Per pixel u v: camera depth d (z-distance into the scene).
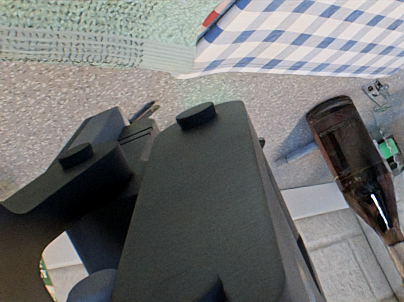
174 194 0.058
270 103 0.704
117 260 0.083
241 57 0.529
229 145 0.067
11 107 0.448
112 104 0.527
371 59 0.684
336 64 0.648
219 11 0.458
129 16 0.364
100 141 0.104
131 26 0.366
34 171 0.564
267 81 0.645
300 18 0.527
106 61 0.349
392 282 1.211
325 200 1.175
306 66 0.615
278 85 0.668
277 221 0.052
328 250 1.128
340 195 1.222
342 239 1.179
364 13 0.582
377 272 1.209
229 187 0.055
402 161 1.081
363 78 0.775
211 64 0.501
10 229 0.067
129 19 0.364
